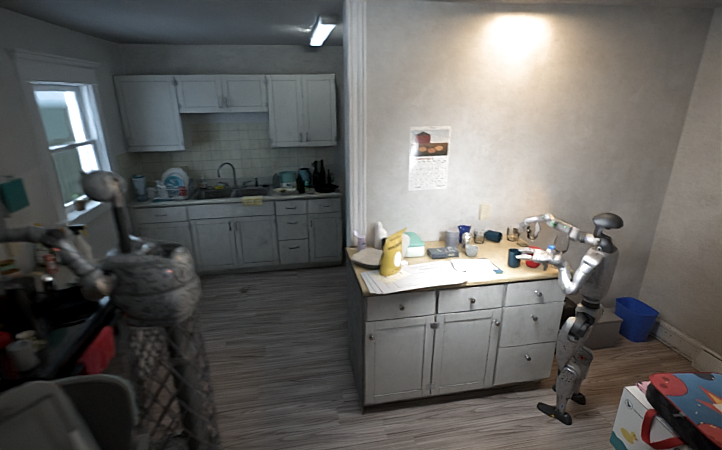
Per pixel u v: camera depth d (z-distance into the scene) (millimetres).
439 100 2457
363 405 2381
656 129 2785
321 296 3828
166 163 4345
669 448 1342
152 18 2661
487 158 2640
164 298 1499
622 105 2680
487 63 2432
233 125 4333
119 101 3766
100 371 1761
